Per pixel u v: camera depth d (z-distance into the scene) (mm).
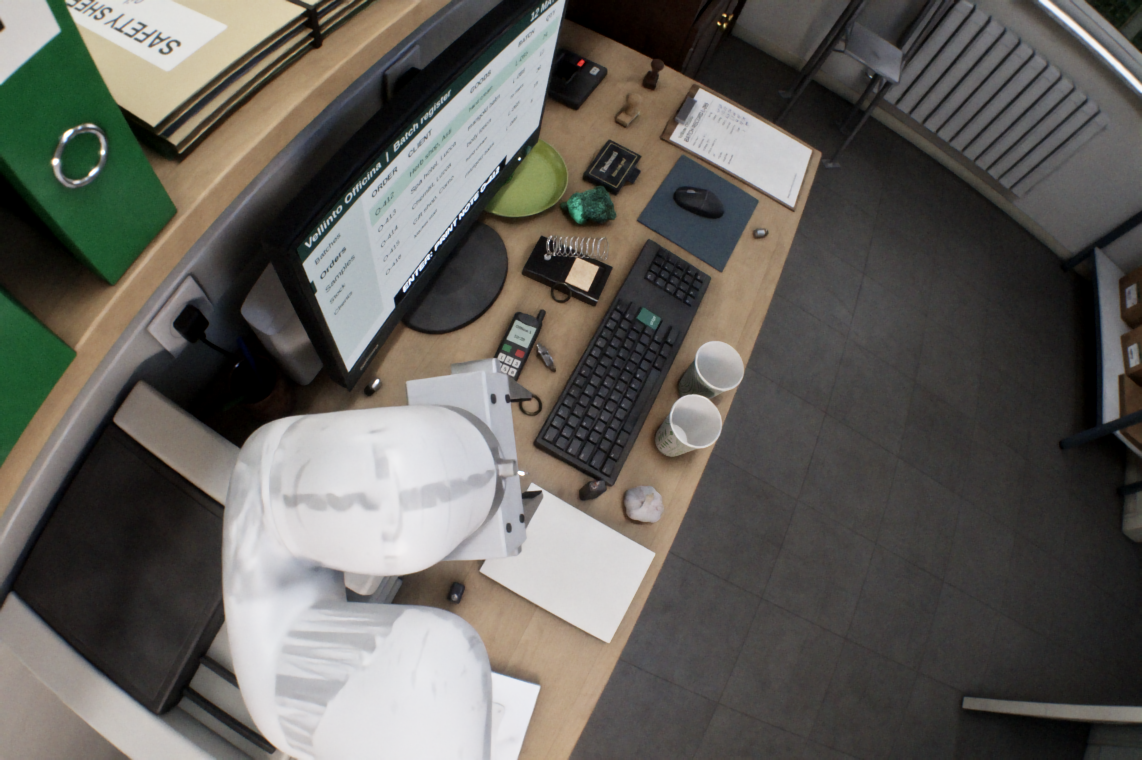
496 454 313
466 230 888
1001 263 2378
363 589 557
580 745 1382
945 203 2427
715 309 1033
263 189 670
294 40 282
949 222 2382
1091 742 1594
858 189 2306
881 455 1861
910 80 2186
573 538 826
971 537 1824
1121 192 2050
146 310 577
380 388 867
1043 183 2289
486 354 920
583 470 872
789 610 1615
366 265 617
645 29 1254
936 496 1852
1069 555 1894
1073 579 1859
